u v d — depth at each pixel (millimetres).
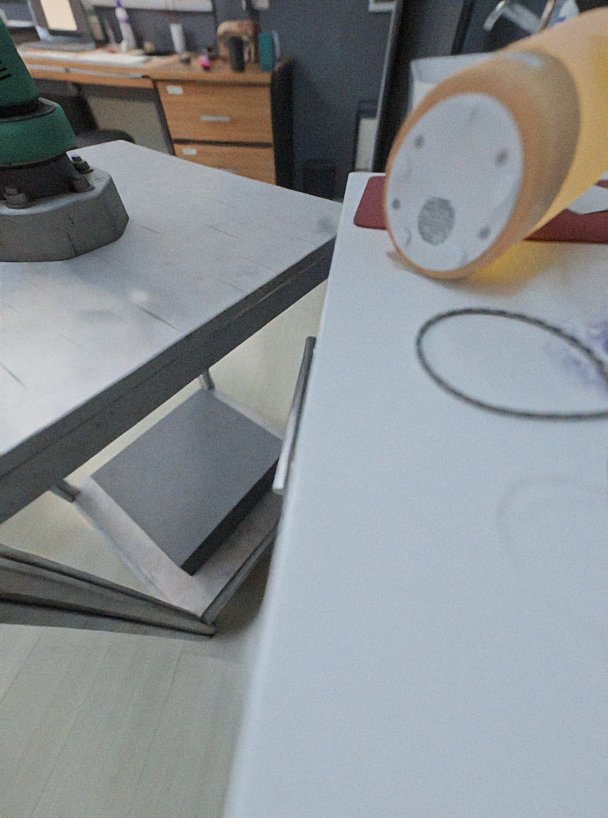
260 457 878
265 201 461
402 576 101
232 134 1838
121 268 348
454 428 136
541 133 138
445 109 154
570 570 102
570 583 100
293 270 357
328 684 86
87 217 355
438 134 161
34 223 329
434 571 102
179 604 752
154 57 1903
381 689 85
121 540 845
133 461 875
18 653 831
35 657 825
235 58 1646
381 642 91
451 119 154
